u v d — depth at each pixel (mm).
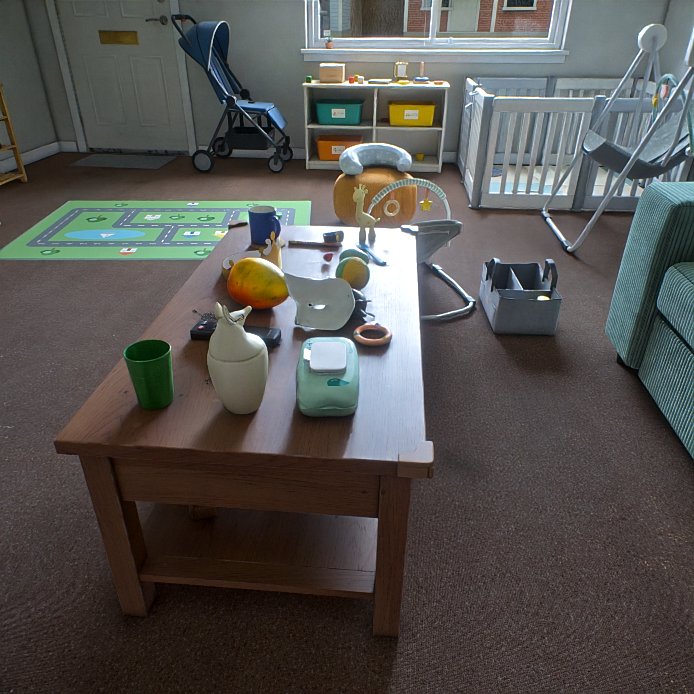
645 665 1055
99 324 2196
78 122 4799
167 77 4582
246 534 1157
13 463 1514
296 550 1123
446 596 1172
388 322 1245
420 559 1250
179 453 883
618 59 4237
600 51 4222
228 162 4653
